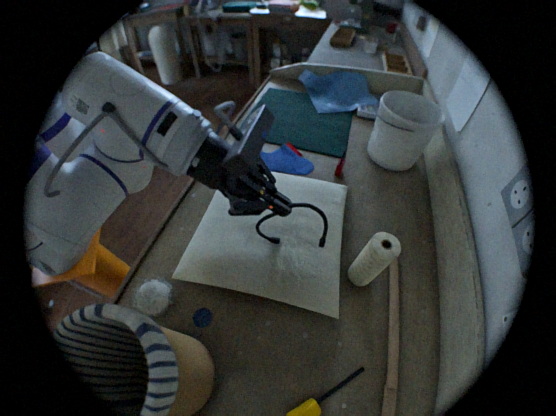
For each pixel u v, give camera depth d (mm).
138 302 446
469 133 554
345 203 660
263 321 475
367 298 505
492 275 376
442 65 784
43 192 237
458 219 503
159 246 572
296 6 1783
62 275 511
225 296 504
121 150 296
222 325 469
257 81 2556
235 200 322
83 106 234
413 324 470
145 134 260
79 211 281
